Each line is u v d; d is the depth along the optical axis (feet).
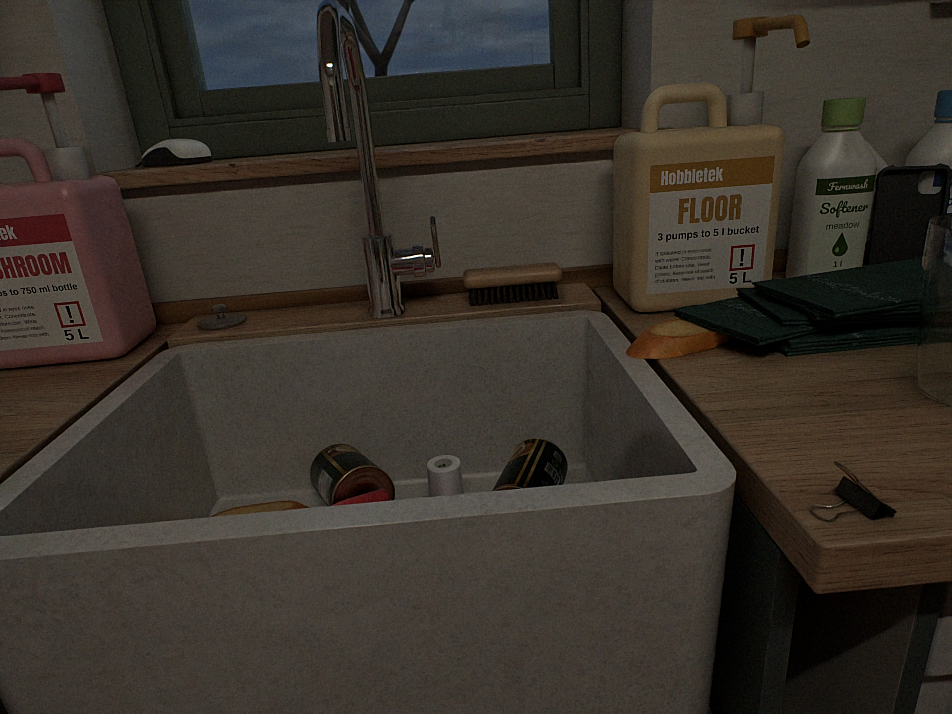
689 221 2.526
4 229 2.403
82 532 1.487
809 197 2.746
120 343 2.627
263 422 2.839
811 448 1.593
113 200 2.665
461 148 2.898
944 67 2.938
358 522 1.442
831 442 1.613
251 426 2.843
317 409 2.830
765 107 2.963
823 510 1.356
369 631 1.551
